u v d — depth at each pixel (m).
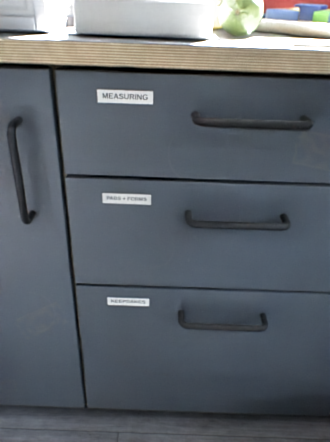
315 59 0.468
